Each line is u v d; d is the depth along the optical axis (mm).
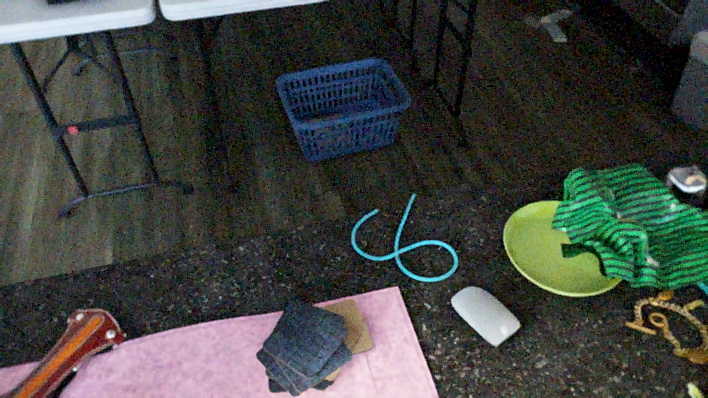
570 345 892
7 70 3027
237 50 3169
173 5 1770
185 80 2972
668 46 2771
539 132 2696
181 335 897
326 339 860
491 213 1082
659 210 1039
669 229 1042
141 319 921
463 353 882
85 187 2254
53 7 1756
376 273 985
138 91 2904
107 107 2813
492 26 3357
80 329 882
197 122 2736
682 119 2742
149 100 2853
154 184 2330
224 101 2850
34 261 2163
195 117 2762
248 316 921
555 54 3155
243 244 1028
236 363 864
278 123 2733
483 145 2630
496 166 2534
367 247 1024
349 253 1015
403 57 3128
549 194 1117
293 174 2494
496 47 3201
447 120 2754
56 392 826
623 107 2830
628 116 2782
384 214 1079
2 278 2109
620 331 909
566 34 3300
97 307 936
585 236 1025
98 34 3278
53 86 2931
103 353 867
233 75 3004
